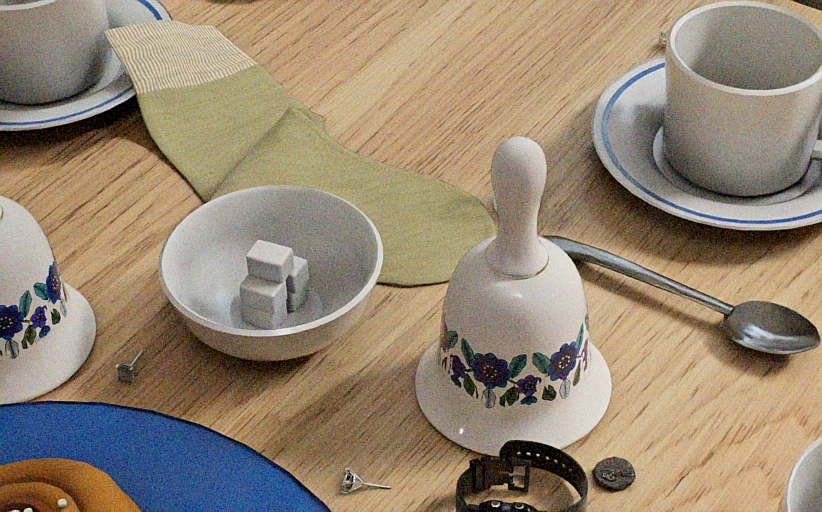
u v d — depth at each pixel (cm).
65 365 68.8
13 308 66.2
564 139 80.7
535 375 63.6
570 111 82.4
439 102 83.3
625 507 63.1
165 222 76.7
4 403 67.6
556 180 78.3
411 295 72.5
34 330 67.4
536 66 85.5
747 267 73.3
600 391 66.8
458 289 63.6
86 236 76.1
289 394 68.1
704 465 64.5
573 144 80.4
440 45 87.1
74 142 81.6
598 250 73.4
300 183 77.2
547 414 64.9
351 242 71.6
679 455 65.0
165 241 70.0
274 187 72.5
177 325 71.4
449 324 64.3
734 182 75.4
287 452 65.7
